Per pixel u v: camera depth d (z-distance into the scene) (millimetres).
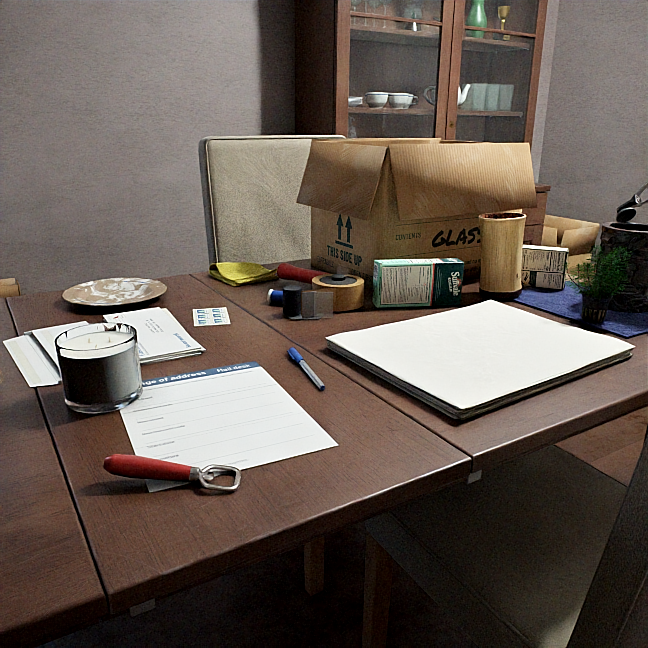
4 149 2074
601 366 903
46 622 448
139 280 1305
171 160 2390
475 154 1288
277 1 2425
